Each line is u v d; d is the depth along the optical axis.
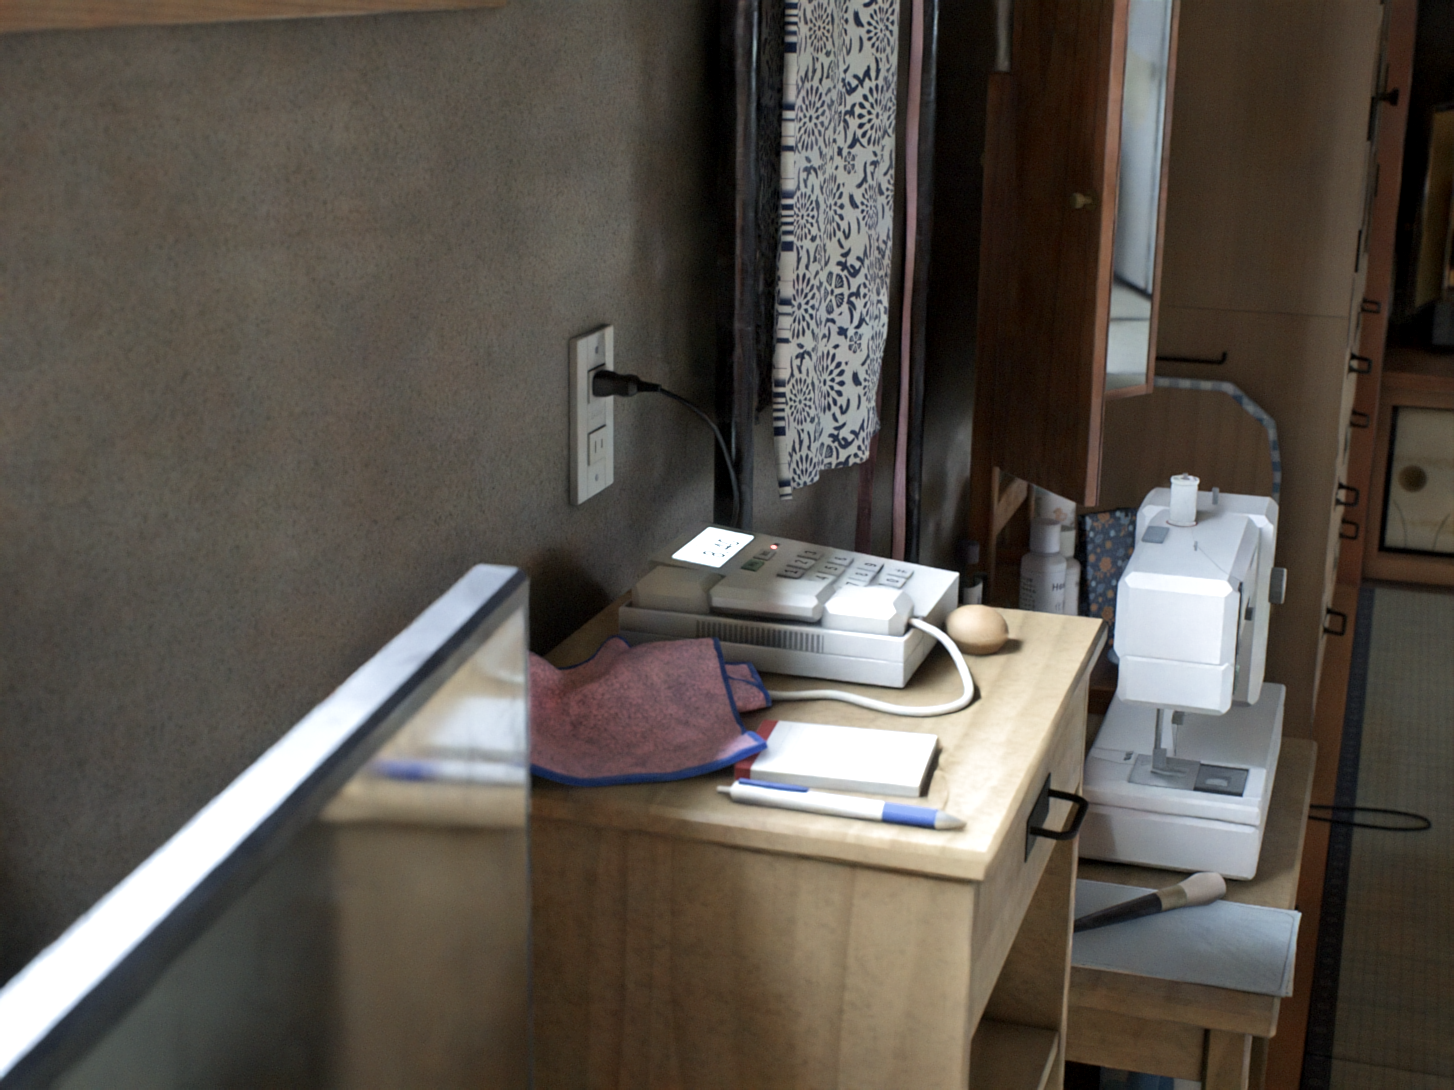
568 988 1.218
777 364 1.664
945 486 2.822
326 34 1.117
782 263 1.645
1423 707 3.444
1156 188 2.805
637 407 1.635
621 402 1.600
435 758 0.777
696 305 1.748
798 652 1.363
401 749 0.738
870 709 1.318
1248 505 2.031
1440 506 4.136
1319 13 2.822
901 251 2.202
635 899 1.189
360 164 1.167
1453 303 4.190
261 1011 0.628
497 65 1.327
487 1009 0.867
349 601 1.205
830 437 1.814
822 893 1.152
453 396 1.312
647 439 1.664
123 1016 0.537
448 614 0.823
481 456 1.361
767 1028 1.184
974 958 1.148
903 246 2.192
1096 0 2.167
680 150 1.673
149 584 1.006
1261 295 2.938
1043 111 2.277
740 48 1.553
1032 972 1.569
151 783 1.024
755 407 1.712
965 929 1.131
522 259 1.394
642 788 1.188
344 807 0.686
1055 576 2.337
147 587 1.004
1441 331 4.208
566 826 1.191
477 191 1.316
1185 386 2.981
